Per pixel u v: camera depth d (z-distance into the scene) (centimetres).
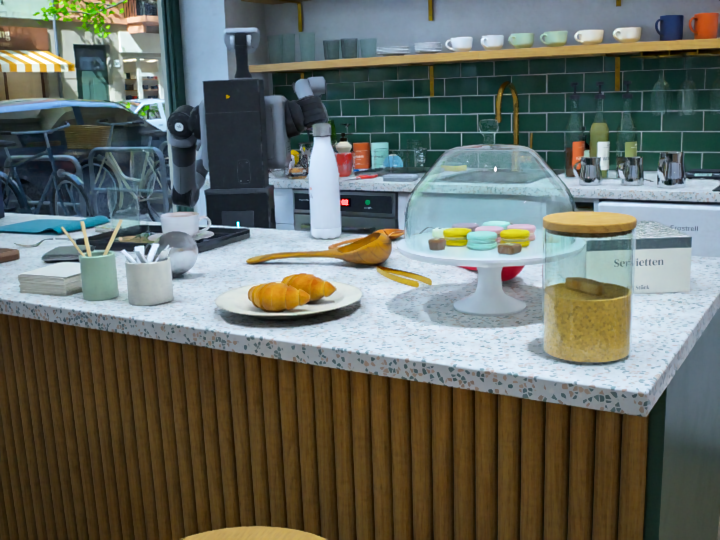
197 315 129.9
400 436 126.4
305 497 138.7
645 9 312.8
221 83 265.4
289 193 340.6
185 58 394.0
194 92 395.2
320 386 132.4
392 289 142.5
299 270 161.0
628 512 109.8
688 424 122.4
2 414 179.4
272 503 142.9
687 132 312.9
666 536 114.4
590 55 318.5
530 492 116.8
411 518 129.3
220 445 146.7
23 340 170.2
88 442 167.0
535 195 285.0
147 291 136.4
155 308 135.2
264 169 271.7
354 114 386.1
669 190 263.7
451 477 123.9
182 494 154.3
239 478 145.8
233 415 143.6
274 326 122.0
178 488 155.2
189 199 304.1
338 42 384.1
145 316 130.4
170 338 126.4
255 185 271.5
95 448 165.1
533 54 314.1
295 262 168.9
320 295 131.3
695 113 310.1
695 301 127.2
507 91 346.3
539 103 340.3
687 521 130.0
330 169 191.5
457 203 302.9
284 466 140.1
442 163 354.3
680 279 132.7
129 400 157.3
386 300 135.1
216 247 188.4
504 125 349.9
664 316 119.6
